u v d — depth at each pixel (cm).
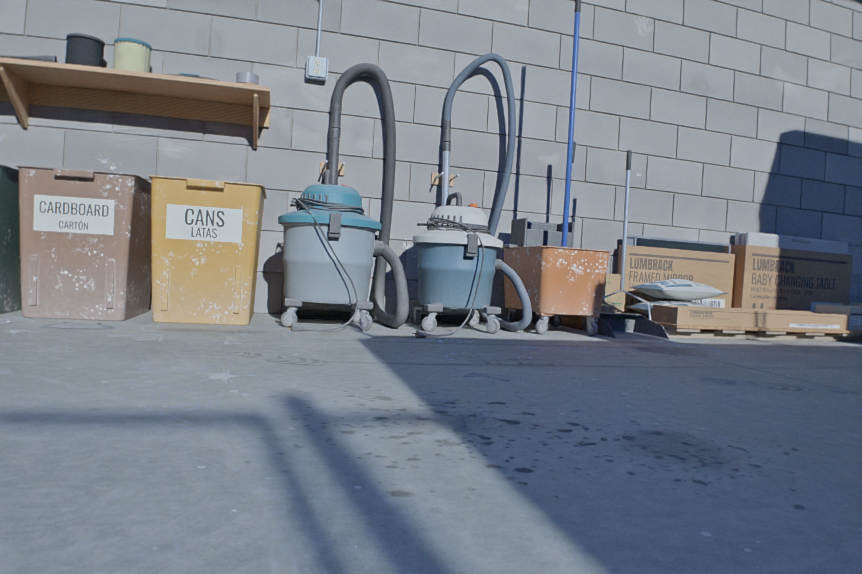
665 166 336.4
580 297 259.3
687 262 334.2
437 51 296.3
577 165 321.0
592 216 325.0
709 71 341.6
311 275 227.3
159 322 218.1
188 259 218.3
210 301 221.8
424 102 295.8
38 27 246.8
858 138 377.4
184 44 263.8
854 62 373.7
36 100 246.5
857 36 373.4
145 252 239.4
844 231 377.6
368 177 290.2
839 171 373.9
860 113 376.9
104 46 245.9
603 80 322.6
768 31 352.5
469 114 302.5
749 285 338.7
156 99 260.1
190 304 220.0
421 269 251.9
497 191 309.0
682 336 280.9
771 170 358.0
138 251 227.7
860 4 373.3
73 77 235.8
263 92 248.3
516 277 261.8
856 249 381.6
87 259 208.7
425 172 298.0
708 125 343.3
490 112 305.6
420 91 294.9
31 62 220.4
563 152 318.3
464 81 300.9
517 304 280.9
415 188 297.0
